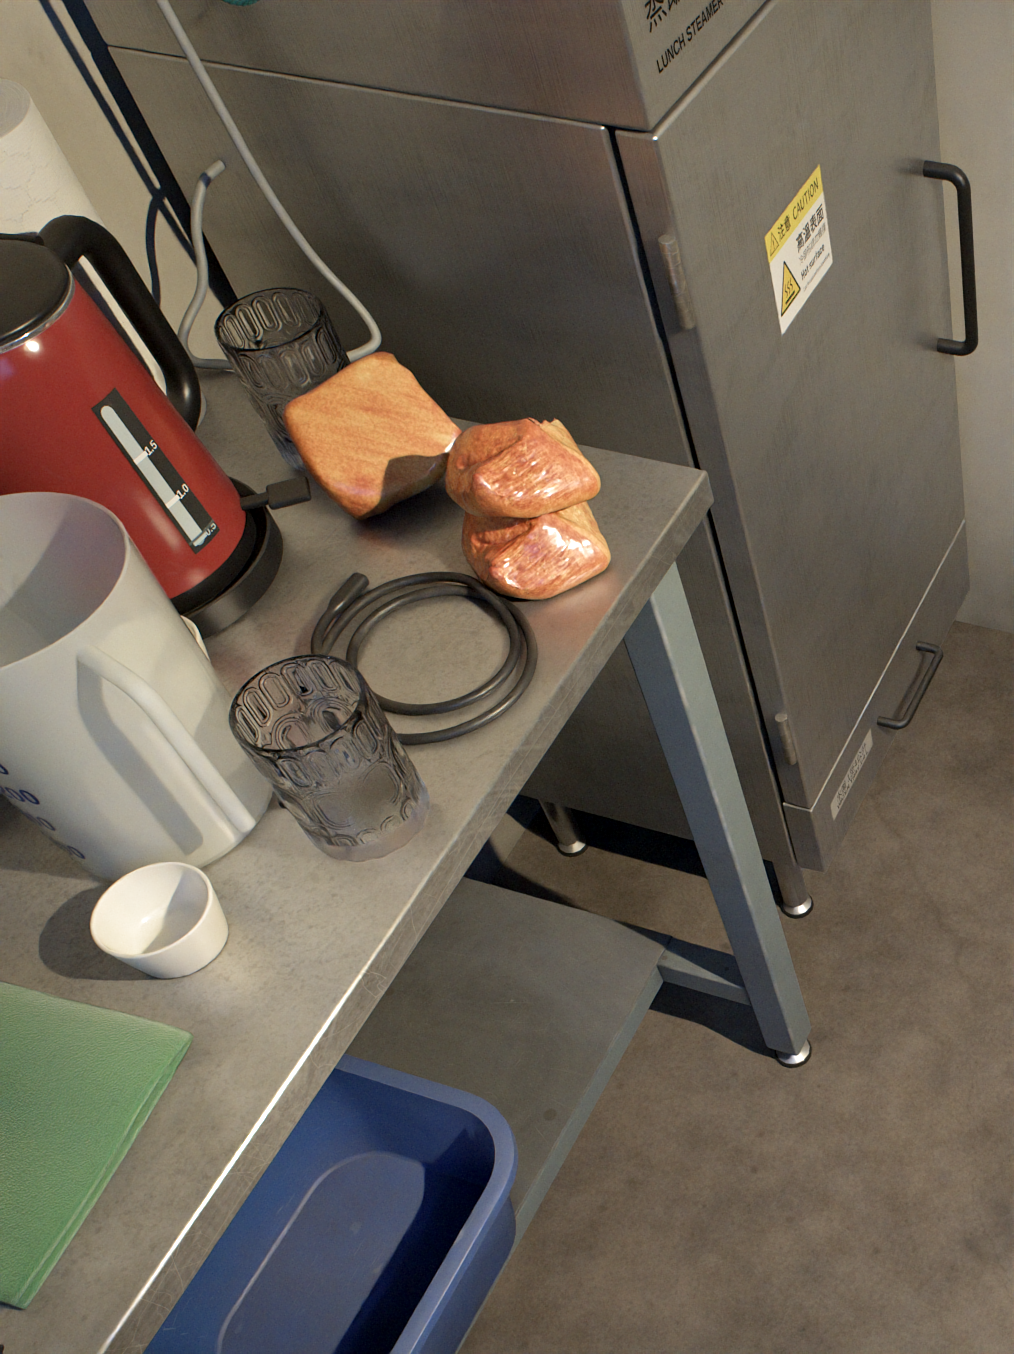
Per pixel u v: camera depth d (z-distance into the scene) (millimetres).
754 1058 1786
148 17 1055
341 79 1045
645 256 1100
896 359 1529
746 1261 1642
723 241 1126
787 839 1707
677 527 1061
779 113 1157
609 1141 1729
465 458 960
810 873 1938
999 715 2084
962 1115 1736
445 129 1051
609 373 1193
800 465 1370
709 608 1401
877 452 1547
